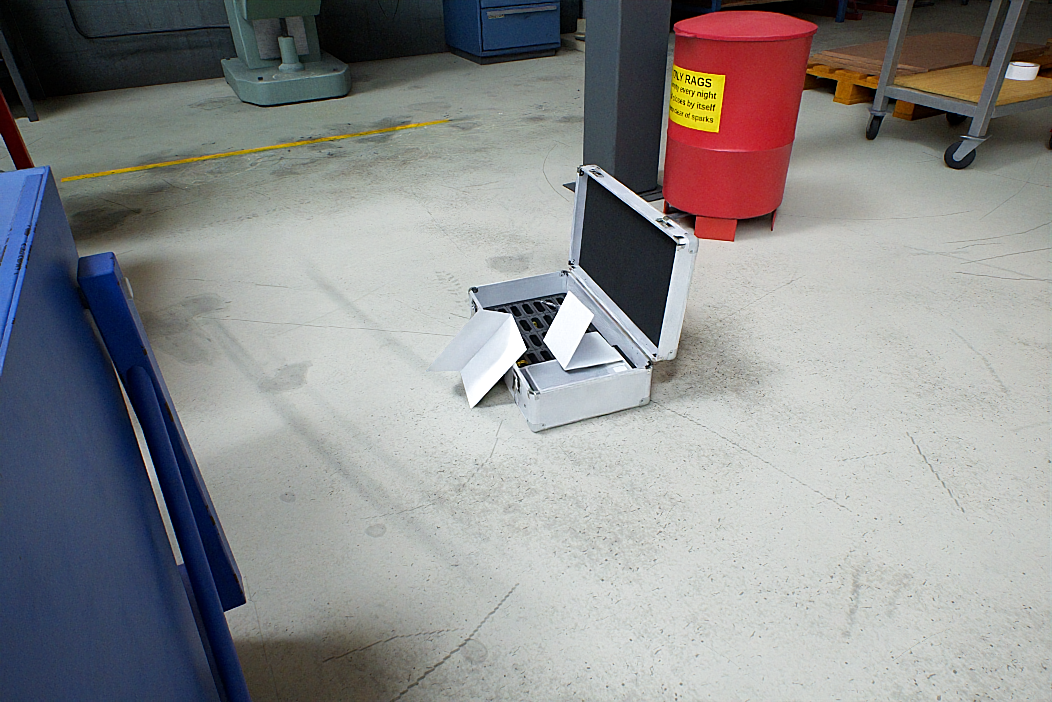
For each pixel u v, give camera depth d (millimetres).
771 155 1923
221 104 3693
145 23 3987
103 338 628
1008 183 2412
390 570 1060
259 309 1770
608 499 1176
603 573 1046
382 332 1659
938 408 1364
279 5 3470
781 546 1082
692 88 1878
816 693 881
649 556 1072
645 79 2156
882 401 1387
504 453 1281
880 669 906
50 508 374
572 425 1346
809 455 1257
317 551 1095
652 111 2227
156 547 616
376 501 1185
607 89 2164
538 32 4466
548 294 1715
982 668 904
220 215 2329
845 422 1334
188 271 1968
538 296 1708
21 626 294
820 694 879
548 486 1206
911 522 1117
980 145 2784
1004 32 2279
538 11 4399
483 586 1031
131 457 628
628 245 1431
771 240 2055
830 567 1046
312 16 3860
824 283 1818
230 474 1251
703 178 1971
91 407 536
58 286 550
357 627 977
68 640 341
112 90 4056
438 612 995
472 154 2840
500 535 1114
